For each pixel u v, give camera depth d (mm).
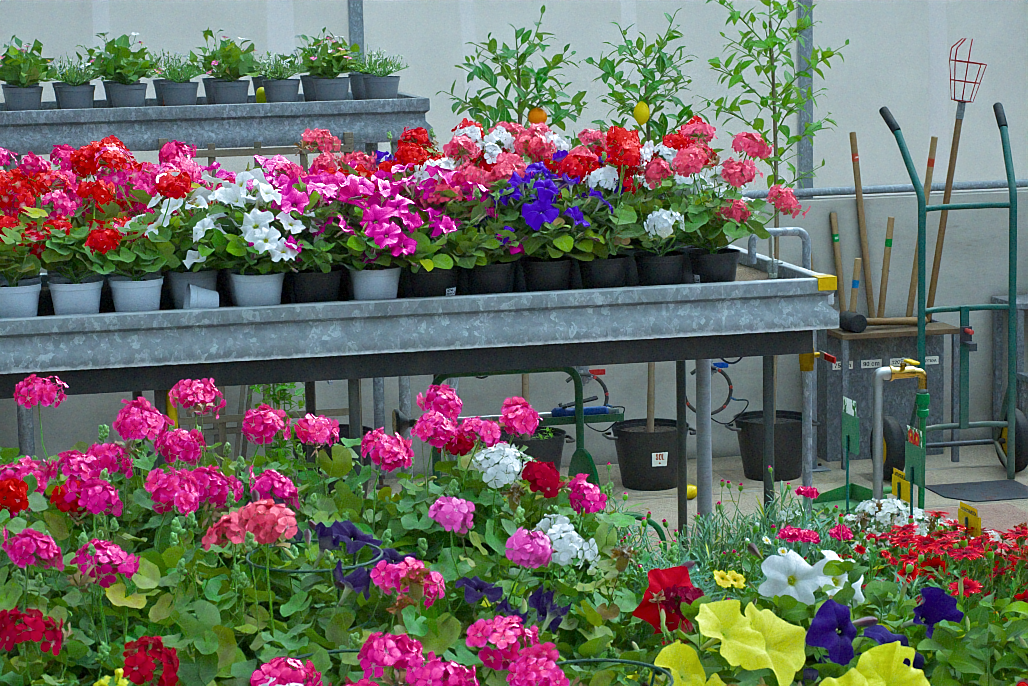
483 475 4143
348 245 5789
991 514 8328
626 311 6028
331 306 5853
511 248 5938
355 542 3771
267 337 5835
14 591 3445
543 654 3101
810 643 3528
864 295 9447
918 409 6320
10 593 3445
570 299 5979
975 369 9589
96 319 5737
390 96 8312
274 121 8129
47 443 8845
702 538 4655
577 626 3741
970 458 9282
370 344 5878
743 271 6568
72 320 5725
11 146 7935
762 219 6293
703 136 6324
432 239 5960
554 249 5948
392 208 5864
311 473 4415
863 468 9139
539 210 5931
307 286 5891
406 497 4209
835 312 6127
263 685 2990
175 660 3137
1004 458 8914
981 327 9571
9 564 3743
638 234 6027
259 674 3075
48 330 5716
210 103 8503
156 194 6405
